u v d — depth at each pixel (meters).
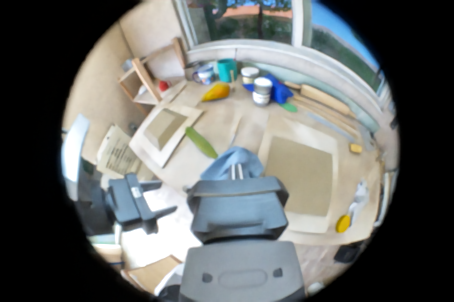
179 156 0.346
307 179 0.237
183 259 0.705
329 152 0.263
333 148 0.265
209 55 0.522
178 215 1.006
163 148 0.356
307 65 0.334
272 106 0.396
